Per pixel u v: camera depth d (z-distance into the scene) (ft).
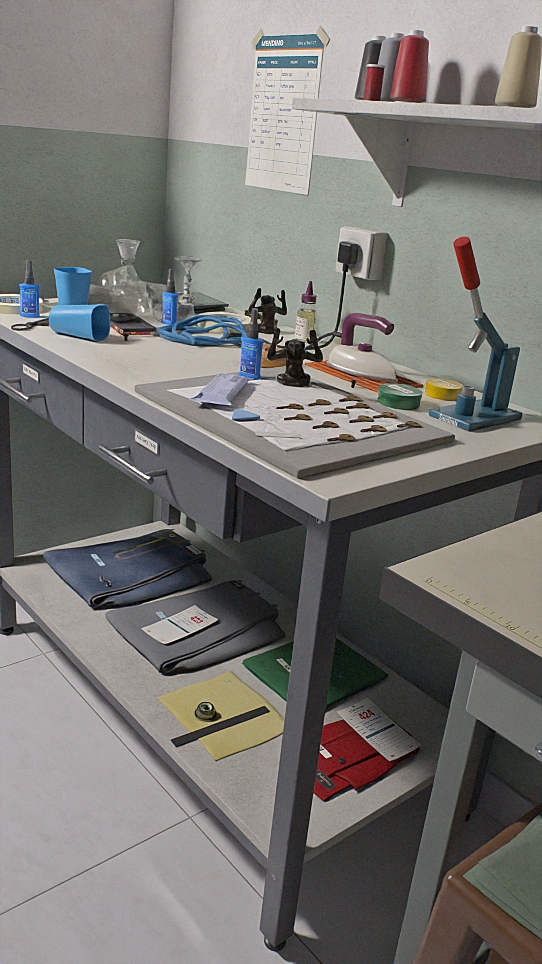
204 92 6.171
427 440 3.670
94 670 5.266
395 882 4.675
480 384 4.726
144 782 5.221
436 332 4.902
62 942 4.141
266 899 4.119
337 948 4.252
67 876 4.512
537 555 3.077
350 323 4.718
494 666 2.578
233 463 3.475
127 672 5.243
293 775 3.734
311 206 5.517
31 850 4.650
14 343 5.025
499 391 4.156
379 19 4.800
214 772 4.490
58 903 4.349
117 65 6.156
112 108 6.250
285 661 5.456
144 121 6.453
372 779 4.523
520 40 3.700
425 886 3.496
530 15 4.080
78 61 5.962
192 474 3.915
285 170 5.644
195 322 5.459
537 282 4.326
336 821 4.241
